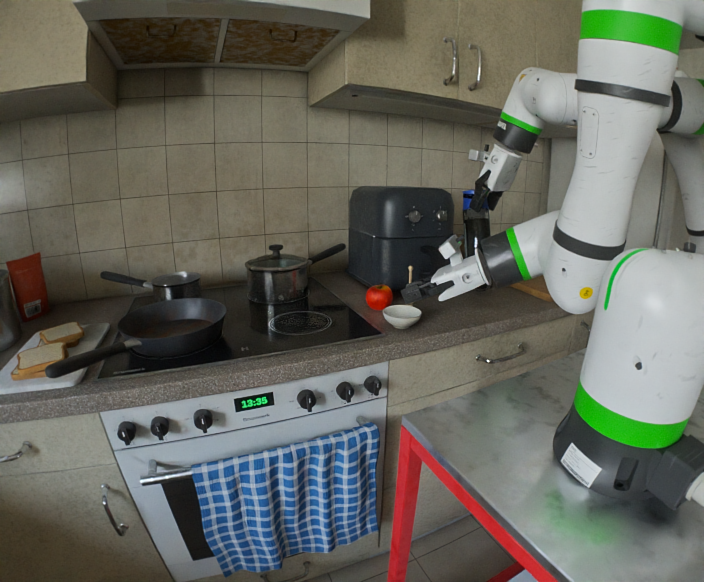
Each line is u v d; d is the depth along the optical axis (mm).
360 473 768
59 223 896
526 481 351
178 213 1049
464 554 1112
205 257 1122
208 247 1118
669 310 262
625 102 330
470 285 665
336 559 947
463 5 890
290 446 698
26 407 474
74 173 879
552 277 506
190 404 638
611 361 313
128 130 915
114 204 957
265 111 1069
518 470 368
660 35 274
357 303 994
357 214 1104
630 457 303
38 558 563
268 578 861
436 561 1092
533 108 647
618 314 304
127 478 618
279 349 711
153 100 920
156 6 534
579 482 339
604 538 266
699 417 413
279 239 1210
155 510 662
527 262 609
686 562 218
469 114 1179
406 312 874
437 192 1017
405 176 1338
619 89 324
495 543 1145
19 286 769
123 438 565
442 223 1029
